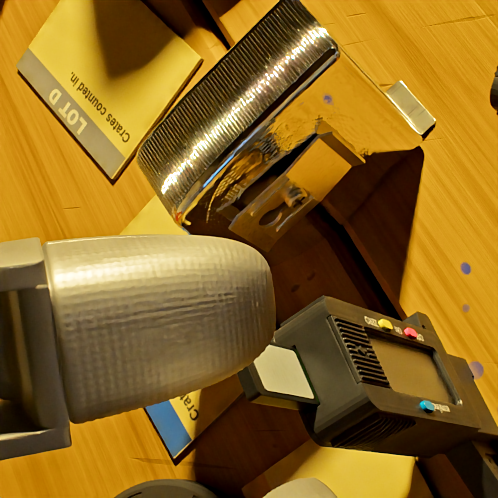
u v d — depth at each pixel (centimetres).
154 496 33.7
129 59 39.2
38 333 13.8
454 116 31.3
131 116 38.6
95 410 14.1
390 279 31.4
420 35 32.5
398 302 31.1
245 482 32.8
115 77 39.5
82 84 40.4
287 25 27.3
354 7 34.2
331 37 26.7
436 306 30.4
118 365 14.0
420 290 30.7
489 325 29.3
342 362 22.1
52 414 14.0
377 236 31.9
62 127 40.9
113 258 14.2
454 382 26.4
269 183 28.9
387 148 30.6
